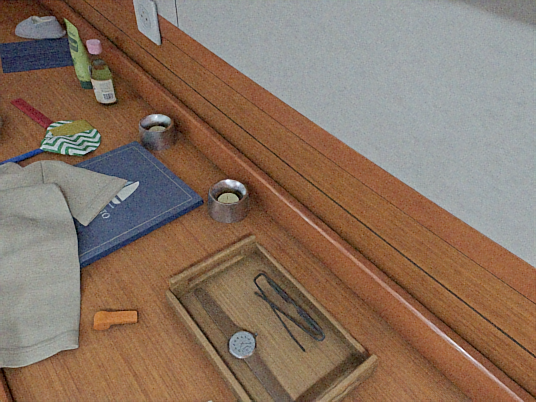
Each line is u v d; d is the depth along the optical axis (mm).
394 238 583
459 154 452
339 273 688
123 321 618
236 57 697
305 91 599
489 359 547
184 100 921
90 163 854
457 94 427
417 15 426
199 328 621
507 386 521
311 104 600
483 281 500
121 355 596
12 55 1159
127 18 970
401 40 450
